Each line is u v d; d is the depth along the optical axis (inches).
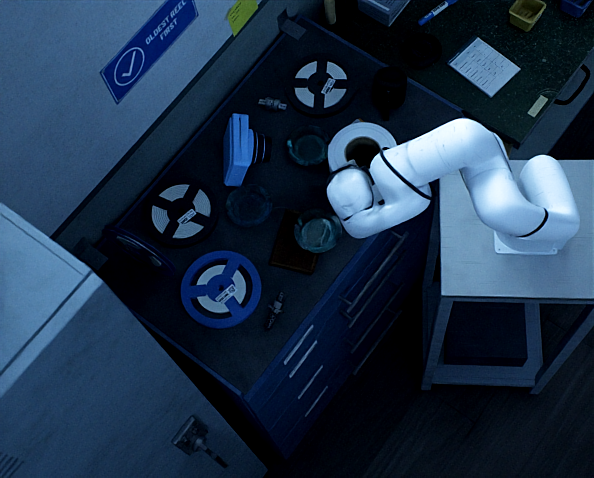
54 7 58.04
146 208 79.23
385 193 60.41
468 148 57.43
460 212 76.79
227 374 73.62
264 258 77.22
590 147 119.81
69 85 63.82
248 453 90.36
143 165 79.03
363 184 61.35
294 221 77.89
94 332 44.02
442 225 76.47
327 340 85.65
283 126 81.97
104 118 69.78
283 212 78.72
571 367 109.09
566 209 64.10
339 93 82.24
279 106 82.04
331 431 108.43
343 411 109.21
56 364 42.60
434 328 83.43
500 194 58.77
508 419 107.34
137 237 71.31
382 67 83.46
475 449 106.34
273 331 74.69
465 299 74.98
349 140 76.16
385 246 83.37
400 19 89.61
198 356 74.40
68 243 76.02
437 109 81.34
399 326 112.65
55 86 62.59
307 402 95.14
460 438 106.94
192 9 71.31
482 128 58.58
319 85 83.29
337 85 82.41
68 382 44.87
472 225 76.25
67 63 62.26
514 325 101.43
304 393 90.98
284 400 84.76
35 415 43.93
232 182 78.86
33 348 40.69
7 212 43.29
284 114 82.43
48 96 62.57
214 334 75.00
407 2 89.90
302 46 85.03
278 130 81.85
